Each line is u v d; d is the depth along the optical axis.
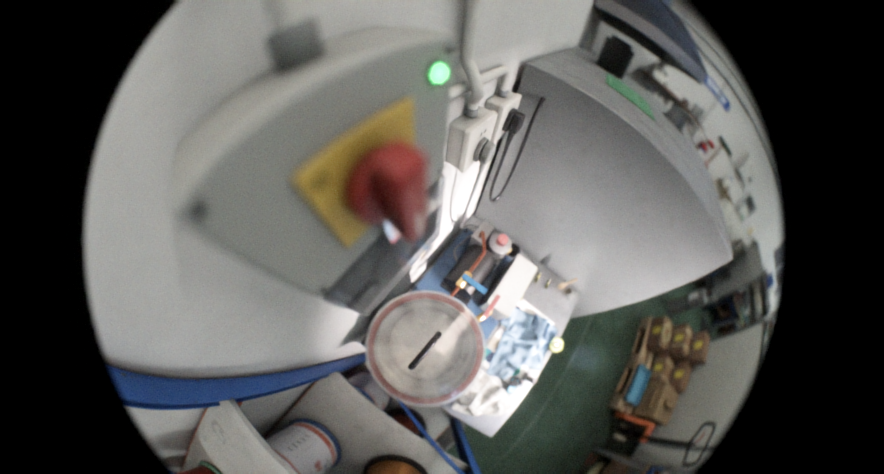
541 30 0.271
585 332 1.442
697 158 0.281
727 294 0.825
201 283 0.095
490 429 0.503
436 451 0.370
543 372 1.321
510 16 0.181
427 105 0.106
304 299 0.237
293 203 0.075
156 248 0.051
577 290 0.716
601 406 1.117
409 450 0.370
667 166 0.224
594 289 0.636
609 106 0.255
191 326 0.091
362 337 0.599
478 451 1.049
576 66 0.357
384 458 0.344
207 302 0.105
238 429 0.106
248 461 0.084
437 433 0.696
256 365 0.200
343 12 0.073
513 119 0.333
